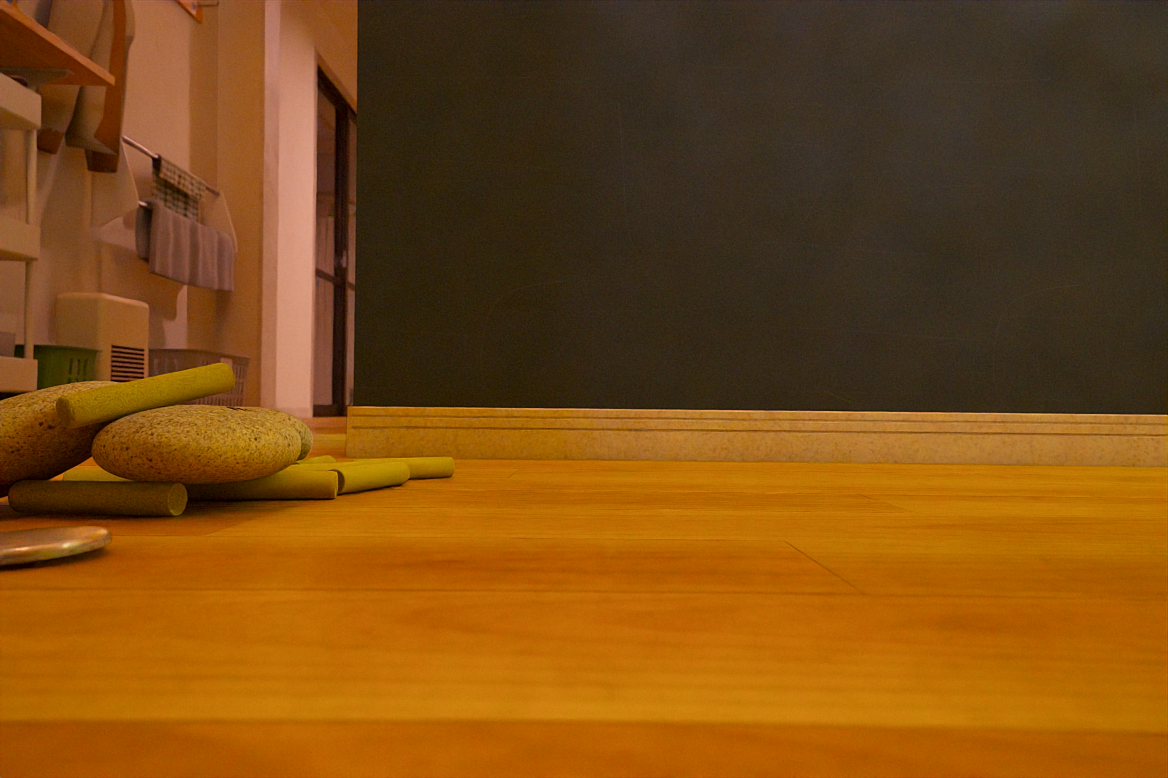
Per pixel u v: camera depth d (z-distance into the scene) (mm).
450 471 685
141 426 419
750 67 974
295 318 4424
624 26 974
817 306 969
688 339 967
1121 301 970
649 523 422
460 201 970
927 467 893
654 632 214
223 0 3513
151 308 2988
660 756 138
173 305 3142
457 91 972
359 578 279
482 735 146
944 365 968
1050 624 229
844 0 975
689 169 971
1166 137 973
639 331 967
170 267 2797
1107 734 151
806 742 145
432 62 973
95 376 2321
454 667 183
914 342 968
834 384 967
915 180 972
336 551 332
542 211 970
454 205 970
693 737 146
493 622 222
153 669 182
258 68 3508
